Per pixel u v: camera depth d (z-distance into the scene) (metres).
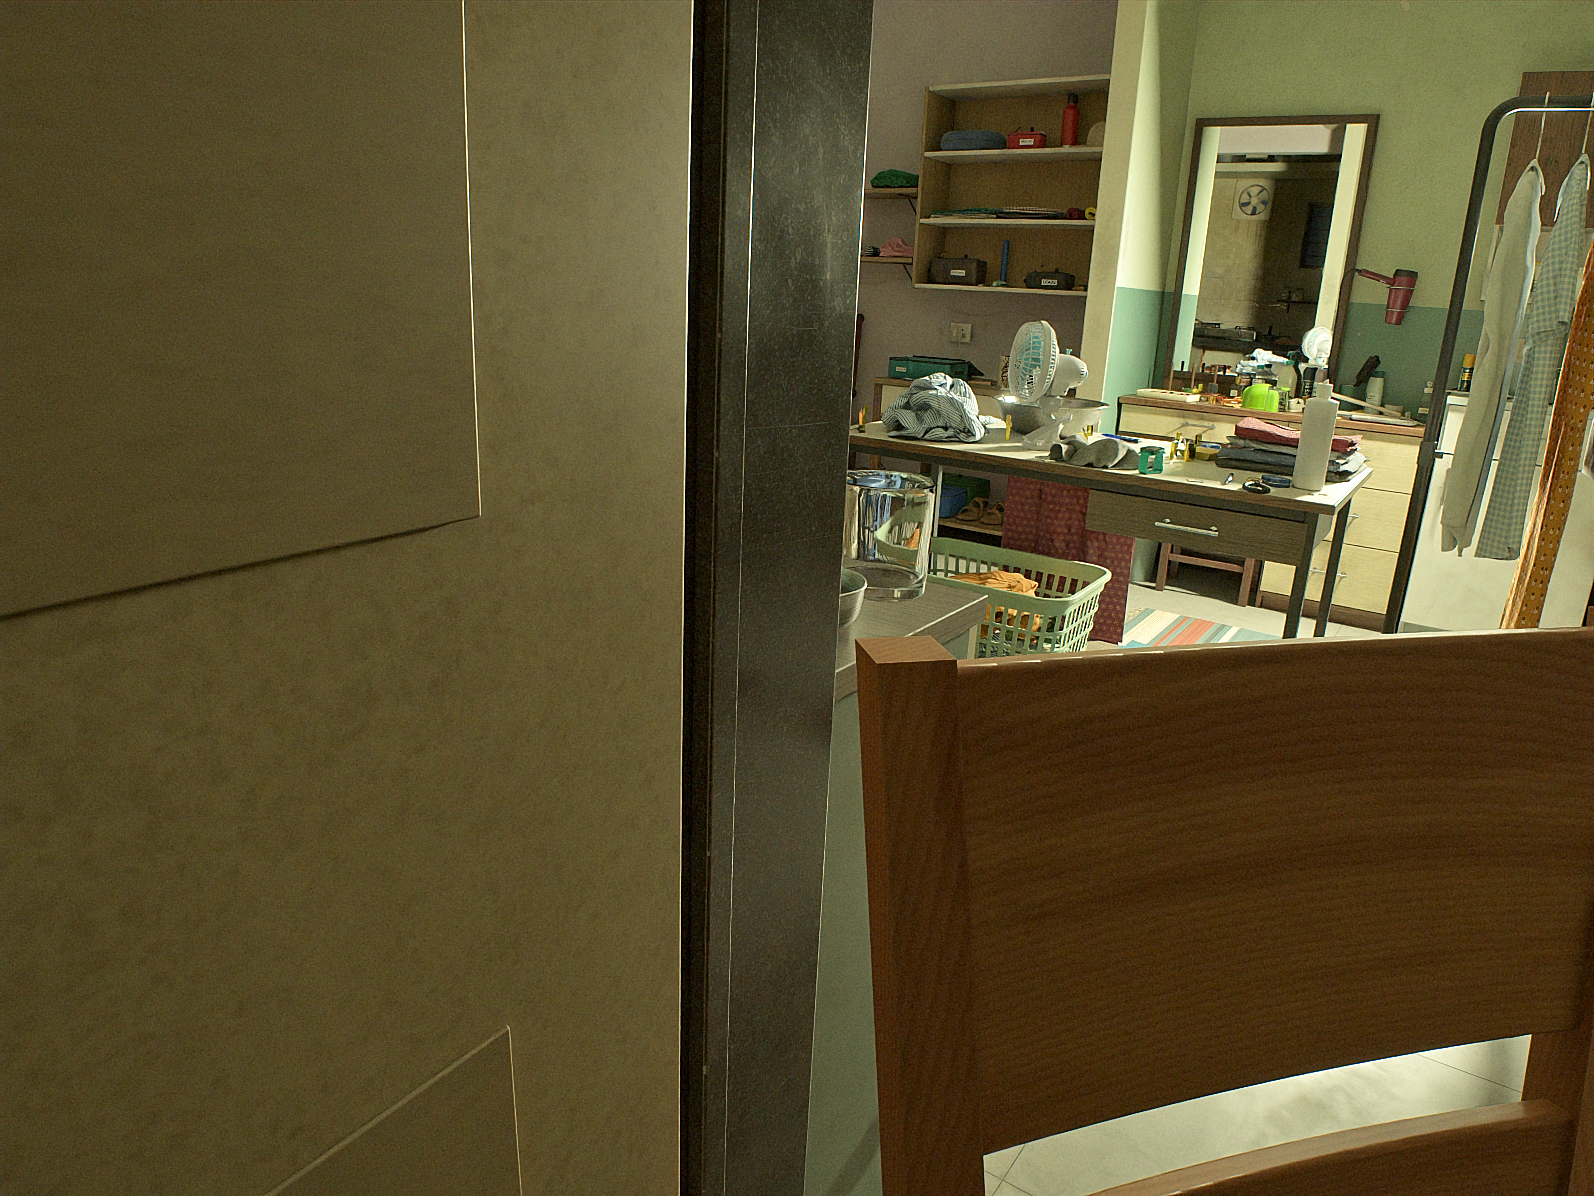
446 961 0.281
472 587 0.264
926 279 4.602
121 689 0.193
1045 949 0.386
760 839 0.477
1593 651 0.443
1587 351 1.692
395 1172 0.276
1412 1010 0.443
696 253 0.360
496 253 0.249
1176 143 3.923
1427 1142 0.448
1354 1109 1.398
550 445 0.277
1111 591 2.857
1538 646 0.439
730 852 0.438
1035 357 2.264
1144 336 4.057
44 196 0.164
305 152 0.201
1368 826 0.429
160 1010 0.212
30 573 0.174
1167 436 3.893
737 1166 0.526
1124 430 3.953
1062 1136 1.343
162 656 0.199
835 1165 0.811
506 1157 0.316
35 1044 0.191
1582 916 0.454
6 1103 0.187
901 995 0.362
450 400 0.244
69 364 0.173
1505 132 3.377
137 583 0.190
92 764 0.191
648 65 0.279
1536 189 1.757
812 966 0.549
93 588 0.183
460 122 0.230
